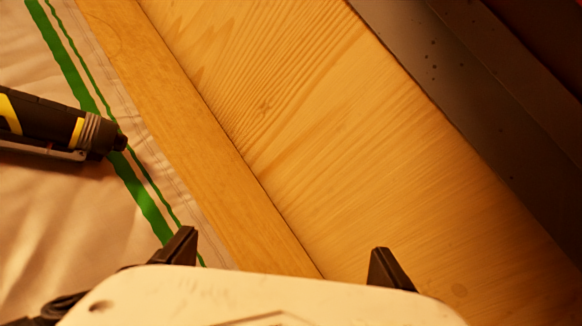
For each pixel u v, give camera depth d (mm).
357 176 308
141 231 269
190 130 357
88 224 250
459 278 273
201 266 280
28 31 314
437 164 265
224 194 335
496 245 252
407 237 292
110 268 242
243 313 83
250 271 303
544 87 203
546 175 219
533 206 226
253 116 366
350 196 316
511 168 229
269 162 366
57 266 225
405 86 267
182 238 152
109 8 394
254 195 355
